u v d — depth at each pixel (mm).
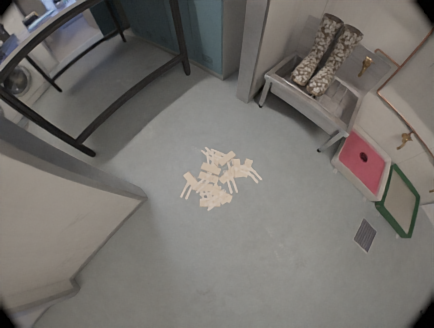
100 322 639
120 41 1663
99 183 514
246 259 809
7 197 218
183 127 1113
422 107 489
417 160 681
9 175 208
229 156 1017
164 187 967
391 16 342
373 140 939
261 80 1079
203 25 872
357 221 836
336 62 673
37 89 1324
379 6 355
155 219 900
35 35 313
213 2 675
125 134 1114
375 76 649
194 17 853
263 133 1079
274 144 1048
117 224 836
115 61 1481
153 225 887
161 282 768
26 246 322
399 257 689
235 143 1058
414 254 664
